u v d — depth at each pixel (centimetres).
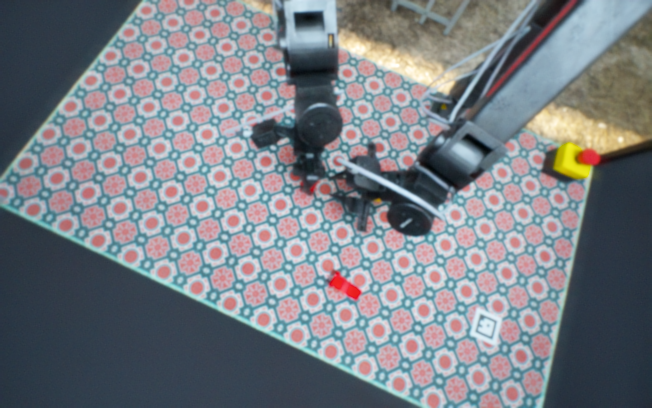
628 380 39.0
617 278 46.0
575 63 21.3
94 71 55.6
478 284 52.3
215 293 48.2
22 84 46.4
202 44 59.0
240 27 60.7
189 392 25.4
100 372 23.0
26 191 49.4
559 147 56.5
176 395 24.4
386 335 48.9
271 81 58.4
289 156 54.9
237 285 48.7
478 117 25.7
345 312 49.2
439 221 54.5
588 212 56.3
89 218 49.2
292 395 32.5
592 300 48.1
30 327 24.3
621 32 19.6
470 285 52.1
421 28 157.4
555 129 149.6
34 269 33.6
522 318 51.6
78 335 26.1
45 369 20.9
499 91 24.3
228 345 37.1
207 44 59.1
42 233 45.0
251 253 50.2
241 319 47.6
